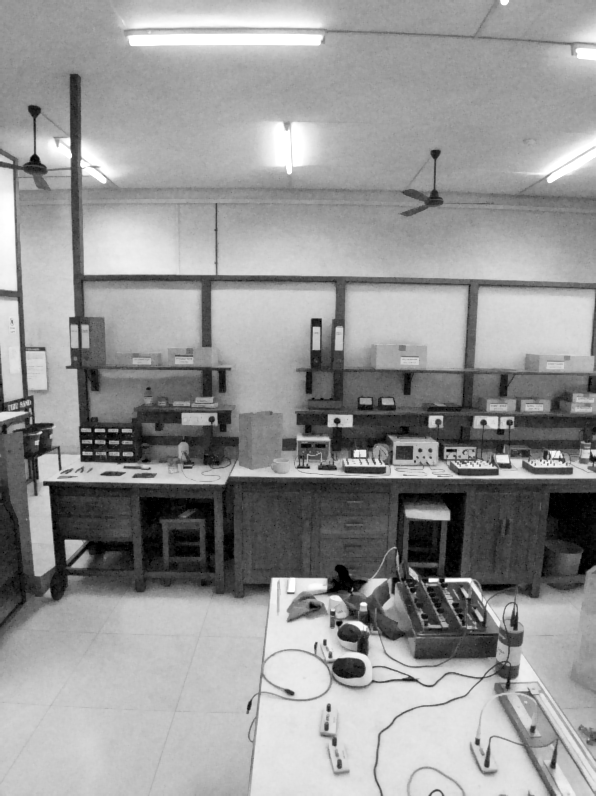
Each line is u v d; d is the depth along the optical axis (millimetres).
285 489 3184
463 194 6463
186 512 3437
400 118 4201
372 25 2863
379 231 6531
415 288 3683
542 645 2777
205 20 2828
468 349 3724
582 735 2100
